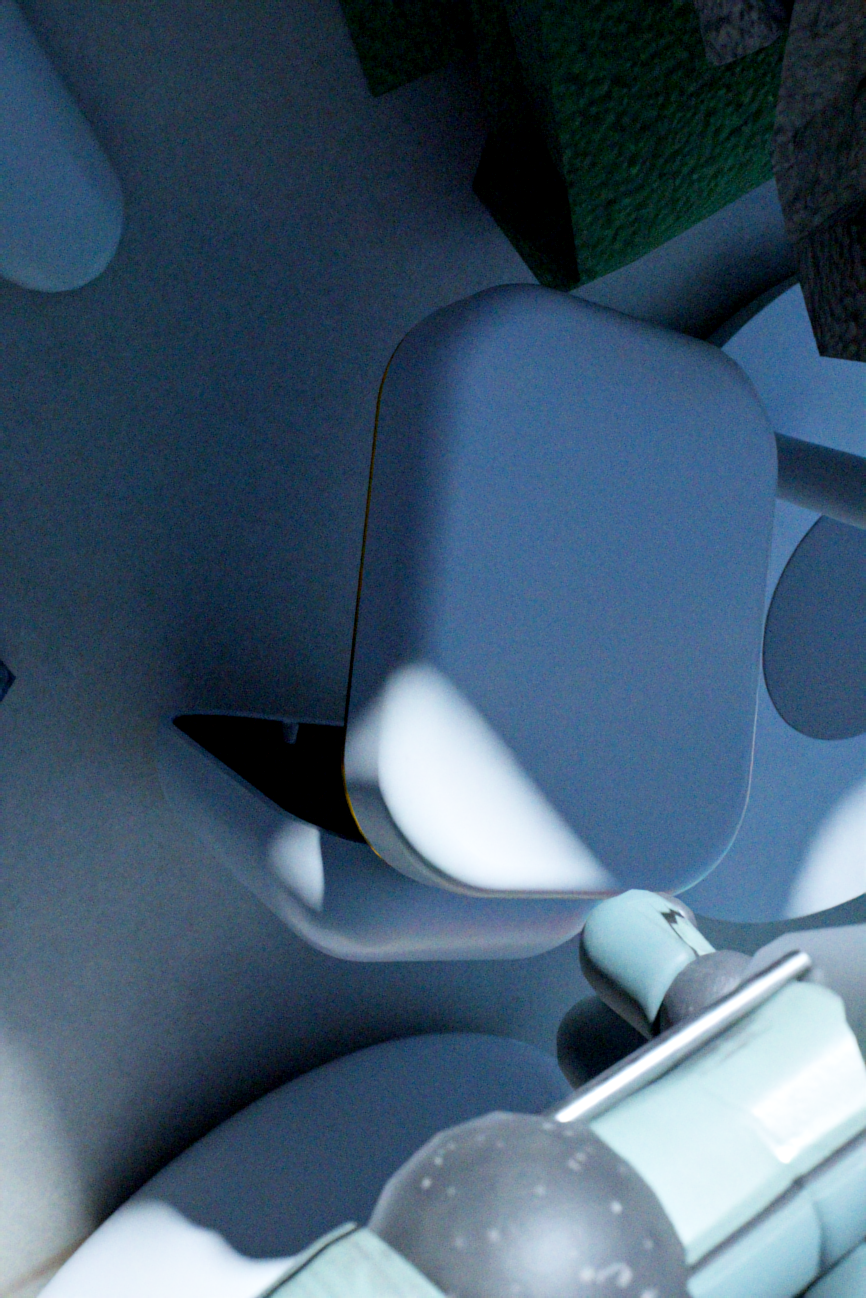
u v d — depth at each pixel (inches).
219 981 11.57
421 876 6.94
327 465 10.12
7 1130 11.09
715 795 7.71
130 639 9.89
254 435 9.74
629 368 7.30
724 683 7.74
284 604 10.41
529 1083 11.78
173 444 9.47
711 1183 3.10
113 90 8.37
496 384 6.80
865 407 11.76
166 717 9.73
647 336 7.38
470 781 6.74
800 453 10.72
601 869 7.23
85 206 8.15
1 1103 10.96
